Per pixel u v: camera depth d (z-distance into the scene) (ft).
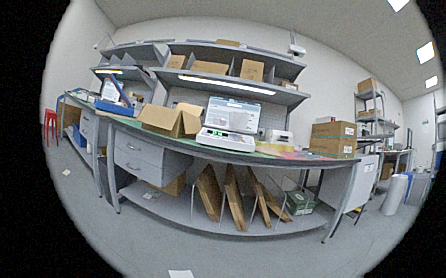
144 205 1.760
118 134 1.739
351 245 0.958
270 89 3.273
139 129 1.658
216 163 4.207
